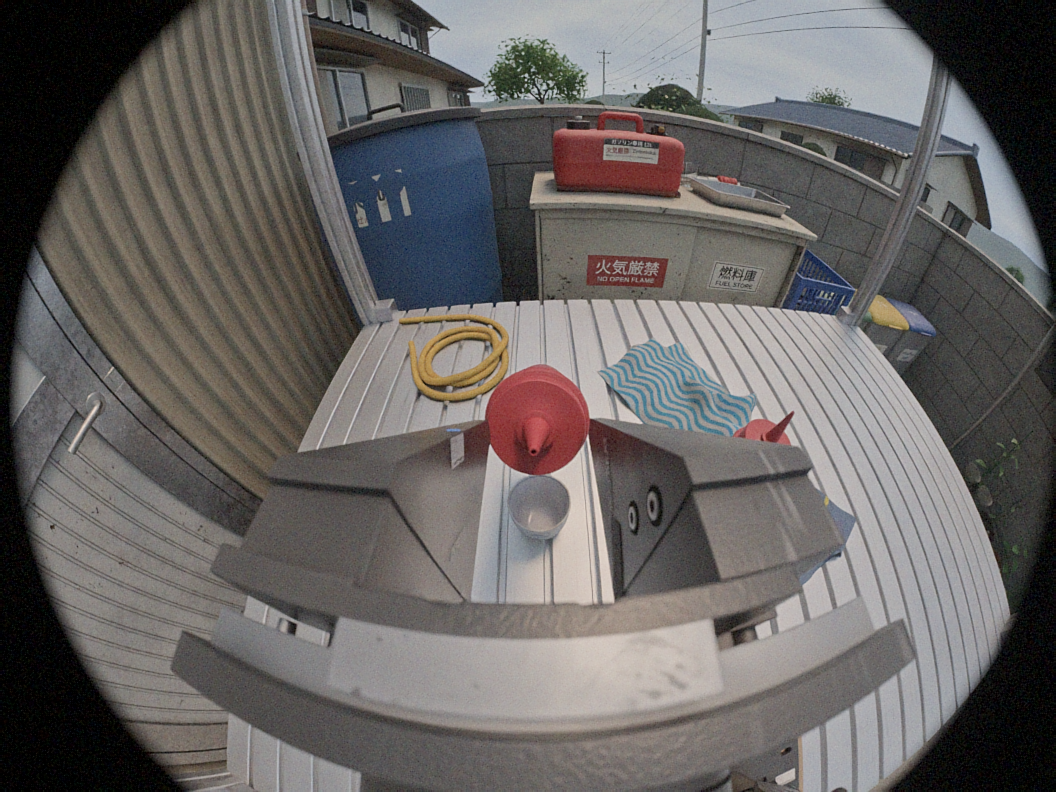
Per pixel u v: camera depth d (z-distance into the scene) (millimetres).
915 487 295
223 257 577
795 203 1004
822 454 368
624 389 458
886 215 880
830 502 314
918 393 1202
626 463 77
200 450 534
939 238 817
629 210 699
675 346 517
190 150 344
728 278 861
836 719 137
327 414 464
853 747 103
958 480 273
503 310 629
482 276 951
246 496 677
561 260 844
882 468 333
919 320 997
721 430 377
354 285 566
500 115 877
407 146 568
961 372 836
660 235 765
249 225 646
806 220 1050
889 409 409
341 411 467
